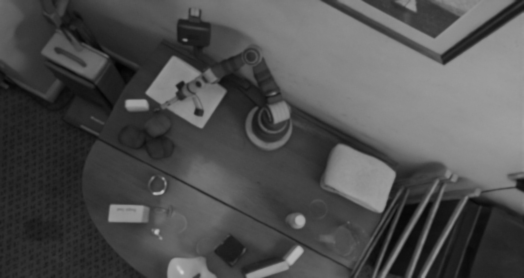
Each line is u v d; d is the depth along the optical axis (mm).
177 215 1481
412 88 1145
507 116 1062
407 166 1716
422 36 908
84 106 2162
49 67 1655
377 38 1011
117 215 1313
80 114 2158
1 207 2090
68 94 2249
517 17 766
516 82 928
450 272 1539
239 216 1509
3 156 2141
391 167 1629
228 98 1598
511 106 1016
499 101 1019
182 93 1399
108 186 1471
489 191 1493
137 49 1997
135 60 2186
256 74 1296
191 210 1491
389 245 2110
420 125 1325
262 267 1317
